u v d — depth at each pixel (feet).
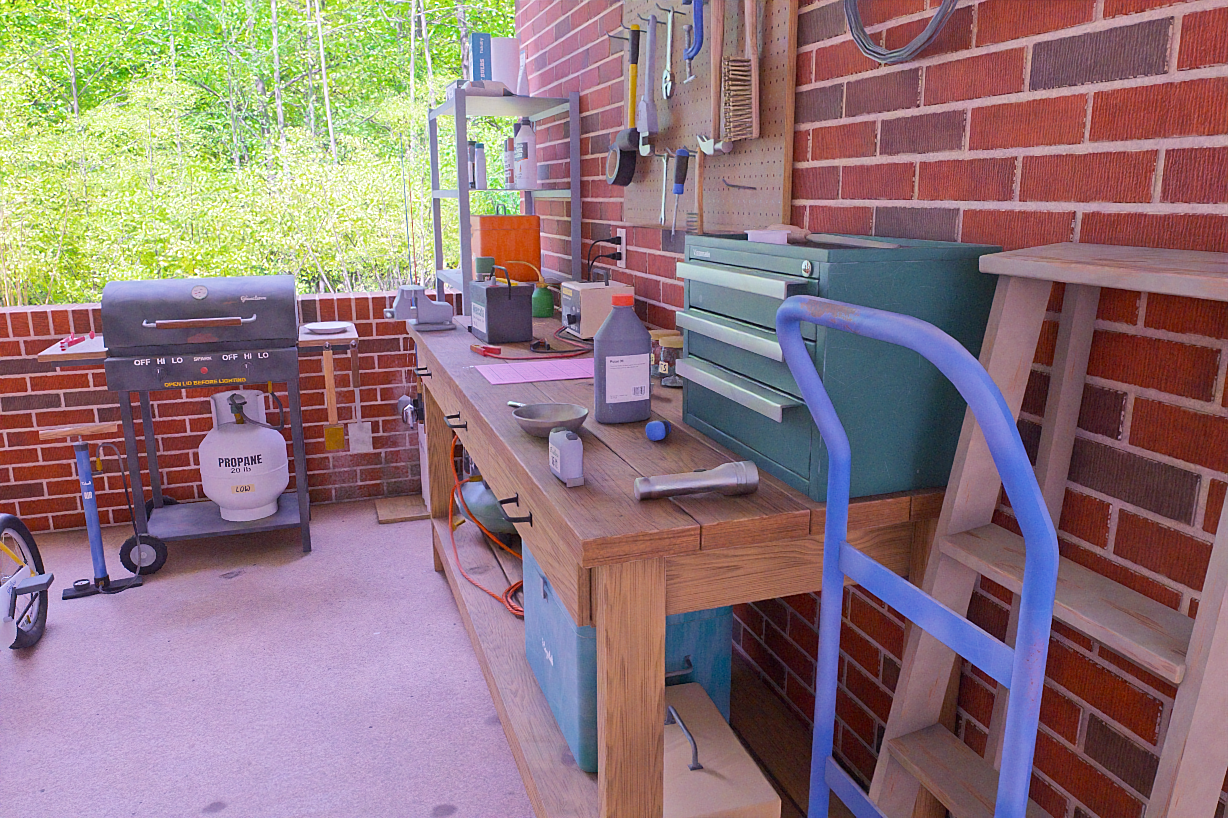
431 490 9.920
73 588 9.594
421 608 9.244
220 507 10.752
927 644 3.763
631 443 4.773
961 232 4.209
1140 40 3.210
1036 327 3.508
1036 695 2.398
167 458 11.599
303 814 6.131
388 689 7.716
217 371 9.706
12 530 8.478
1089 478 3.604
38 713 7.316
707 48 6.505
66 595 9.422
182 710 7.382
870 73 4.797
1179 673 2.617
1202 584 3.154
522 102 10.157
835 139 5.153
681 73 6.985
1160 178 3.196
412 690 7.701
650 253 8.136
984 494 3.647
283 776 6.539
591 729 5.470
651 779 3.964
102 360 9.631
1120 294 3.392
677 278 7.578
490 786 6.435
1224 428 3.031
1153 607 2.938
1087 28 3.439
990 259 3.424
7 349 10.718
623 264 8.831
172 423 11.526
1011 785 2.474
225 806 6.206
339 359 12.033
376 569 10.216
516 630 7.397
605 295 8.033
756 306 4.224
